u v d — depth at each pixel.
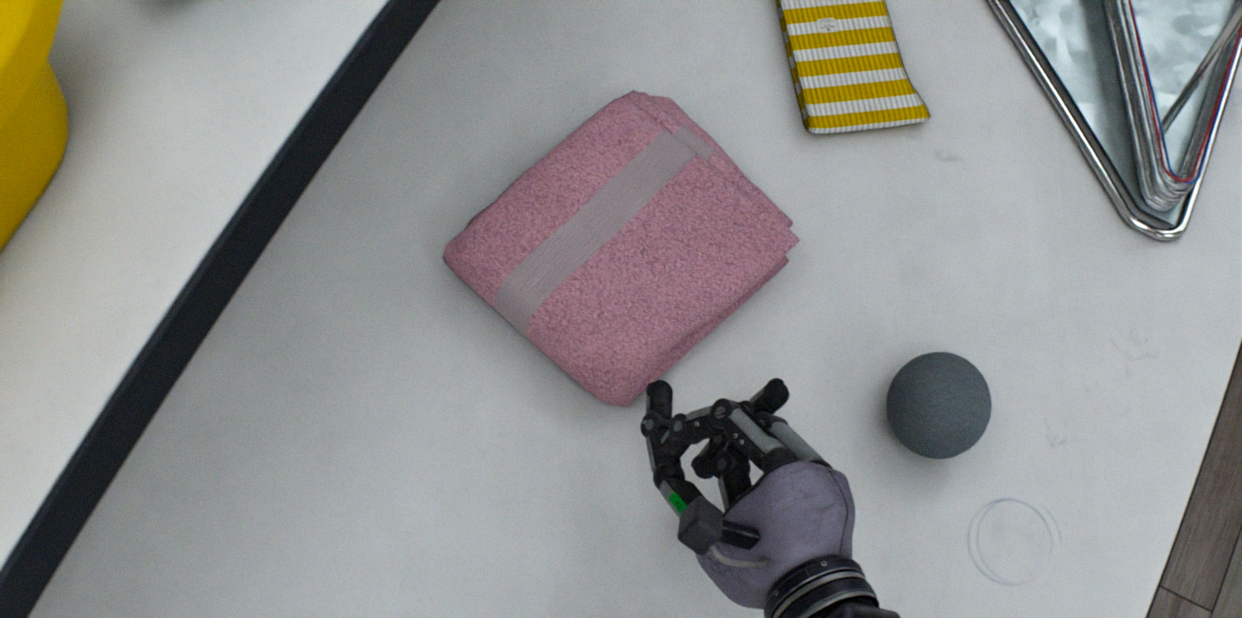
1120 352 0.874
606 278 0.856
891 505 0.835
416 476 0.846
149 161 0.370
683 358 0.877
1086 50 0.962
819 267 0.902
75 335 0.348
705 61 0.970
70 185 0.367
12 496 0.330
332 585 0.818
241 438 0.858
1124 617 0.801
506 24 0.986
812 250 0.907
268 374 0.876
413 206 0.925
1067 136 0.943
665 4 0.992
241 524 0.834
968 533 0.826
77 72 0.383
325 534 0.831
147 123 0.375
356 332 0.887
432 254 0.910
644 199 0.879
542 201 0.880
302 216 0.923
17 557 0.322
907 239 0.910
